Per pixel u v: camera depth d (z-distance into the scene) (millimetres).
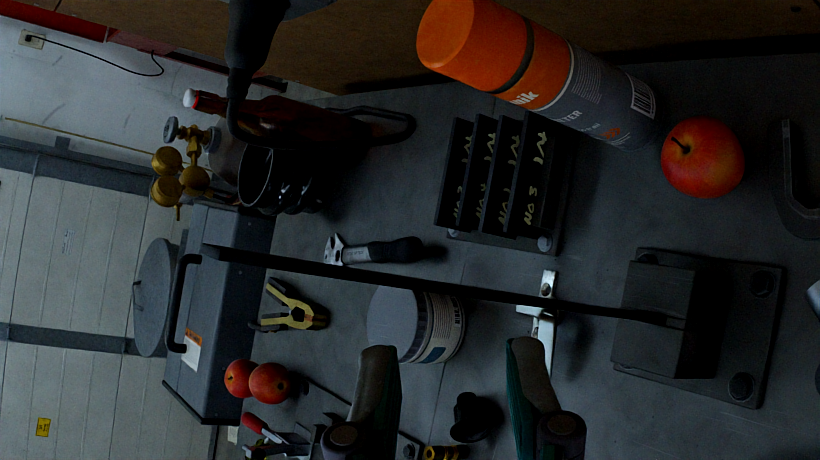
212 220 1428
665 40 646
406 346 712
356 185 981
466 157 748
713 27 582
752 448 469
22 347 2667
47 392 2744
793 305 465
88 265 2820
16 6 2513
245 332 1356
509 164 688
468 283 759
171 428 3108
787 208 466
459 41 453
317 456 931
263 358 1126
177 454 3134
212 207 1447
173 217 3034
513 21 472
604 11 612
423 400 785
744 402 473
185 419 3148
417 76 1015
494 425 690
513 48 470
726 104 538
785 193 465
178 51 3016
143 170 2892
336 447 195
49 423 2754
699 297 468
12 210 2602
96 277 2846
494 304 721
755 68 519
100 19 972
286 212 1045
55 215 2715
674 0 547
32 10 2558
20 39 2580
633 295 500
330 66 1053
